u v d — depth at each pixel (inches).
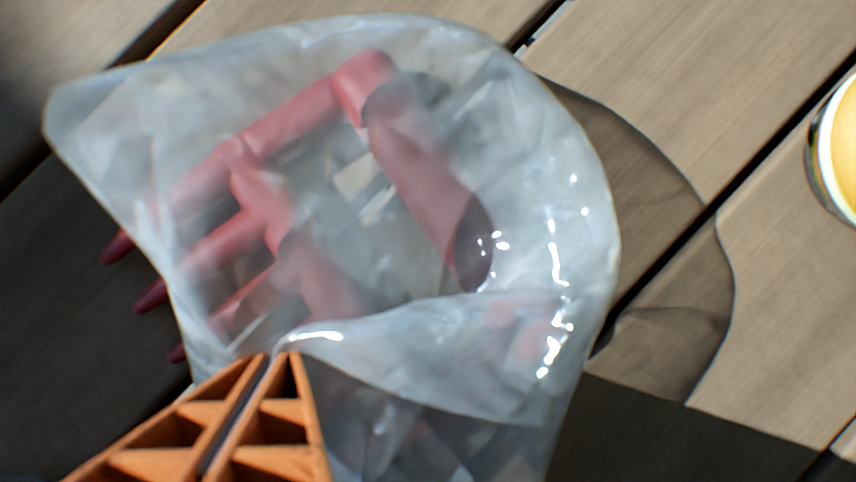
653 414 6.91
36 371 6.59
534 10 6.91
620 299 7.54
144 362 6.65
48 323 6.61
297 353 4.67
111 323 6.64
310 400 3.96
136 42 6.73
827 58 7.06
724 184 6.99
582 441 6.87
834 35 7.07
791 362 7.00
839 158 6.02
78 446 6.60
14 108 6.63
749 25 7.02
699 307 6.96
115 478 3.49
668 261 7.22
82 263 6.63
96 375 6.62
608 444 6.88
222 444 3.66
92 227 6.64
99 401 6.62
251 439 3.75
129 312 6.65
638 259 6.92
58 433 6.60
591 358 6.91
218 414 3.85
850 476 7.01
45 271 6.61
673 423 6.92
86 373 6.62
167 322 6.67
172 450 3.49
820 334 7.02
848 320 7.04
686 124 6.97
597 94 6.92
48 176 6.63
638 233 6.92
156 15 6.72
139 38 6.73
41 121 6.64
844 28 7.07
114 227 6.65
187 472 3.28
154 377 6.65
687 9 6.99
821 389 7.01
